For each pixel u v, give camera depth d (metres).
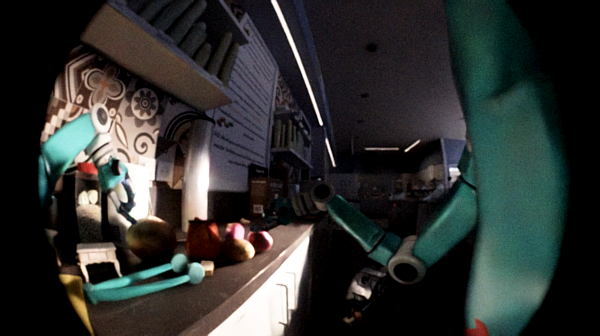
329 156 6.429
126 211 0.181
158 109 0.460
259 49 1.225
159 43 0.232
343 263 2.238
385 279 0.868
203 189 0.592
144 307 0.092
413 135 4.960
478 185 0.088
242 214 1.090
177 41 0.307
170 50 0.279
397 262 0.280
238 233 0.480
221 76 0.598
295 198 0.439
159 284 0.140
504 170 0.053
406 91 2.669
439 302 0.869
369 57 1.974
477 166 0.088
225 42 0.551
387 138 5.535
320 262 1.273
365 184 8.064
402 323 0.785
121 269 0.135
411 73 2.118
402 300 1.104
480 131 0.076
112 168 0.129
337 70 2.376
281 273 0.482
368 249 0.340
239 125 1.070
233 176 1.019
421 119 3.725
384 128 4.675
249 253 0.346
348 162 8.468
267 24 1.049
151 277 0.170
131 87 0.301
